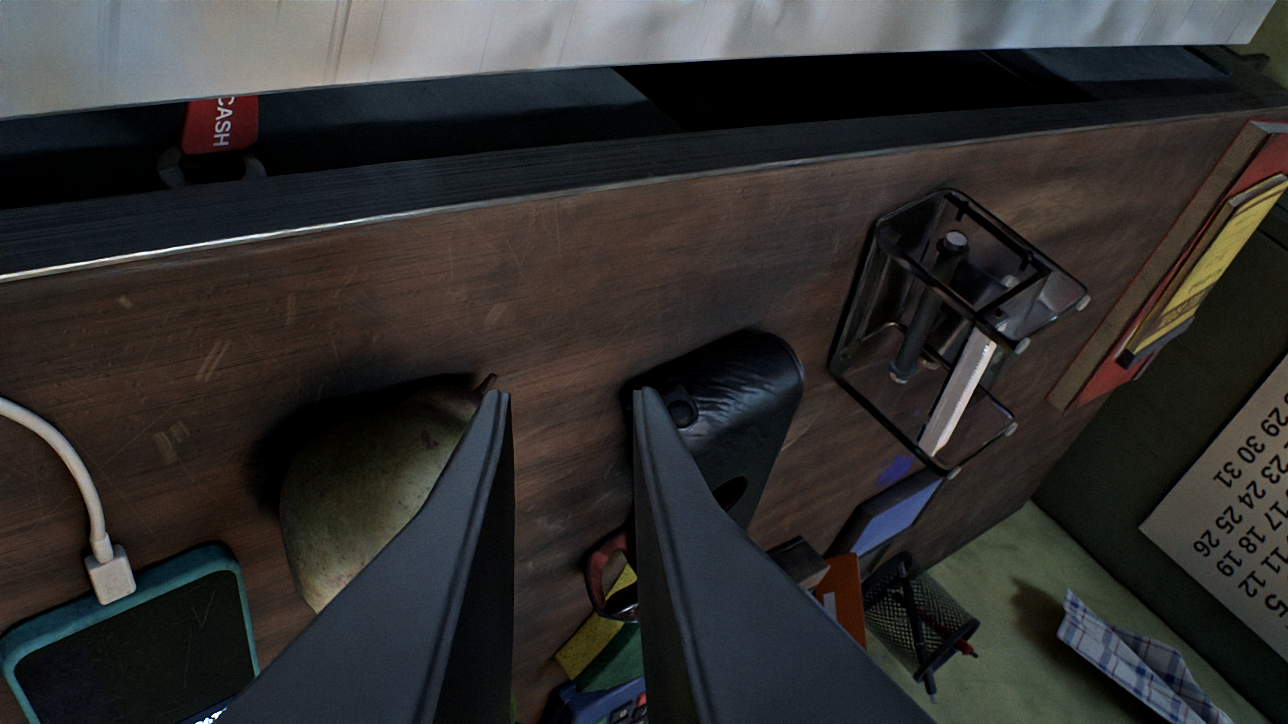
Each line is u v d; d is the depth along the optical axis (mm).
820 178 423
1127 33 423
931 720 81
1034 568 1231
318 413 319
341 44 190
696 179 371
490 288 334
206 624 334
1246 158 814
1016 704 1050
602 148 359
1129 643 1132
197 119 297
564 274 355
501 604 119
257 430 306
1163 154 714
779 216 422
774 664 87
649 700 123
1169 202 809
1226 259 953
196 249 251
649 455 119
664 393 415
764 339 451
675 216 375
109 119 320
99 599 296
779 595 95
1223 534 1151
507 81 433
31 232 233
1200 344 1136
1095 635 1119
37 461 257
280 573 361
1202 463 1155
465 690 95
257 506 329
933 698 966
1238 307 1098
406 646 88
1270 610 1126
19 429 247
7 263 223
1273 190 888
